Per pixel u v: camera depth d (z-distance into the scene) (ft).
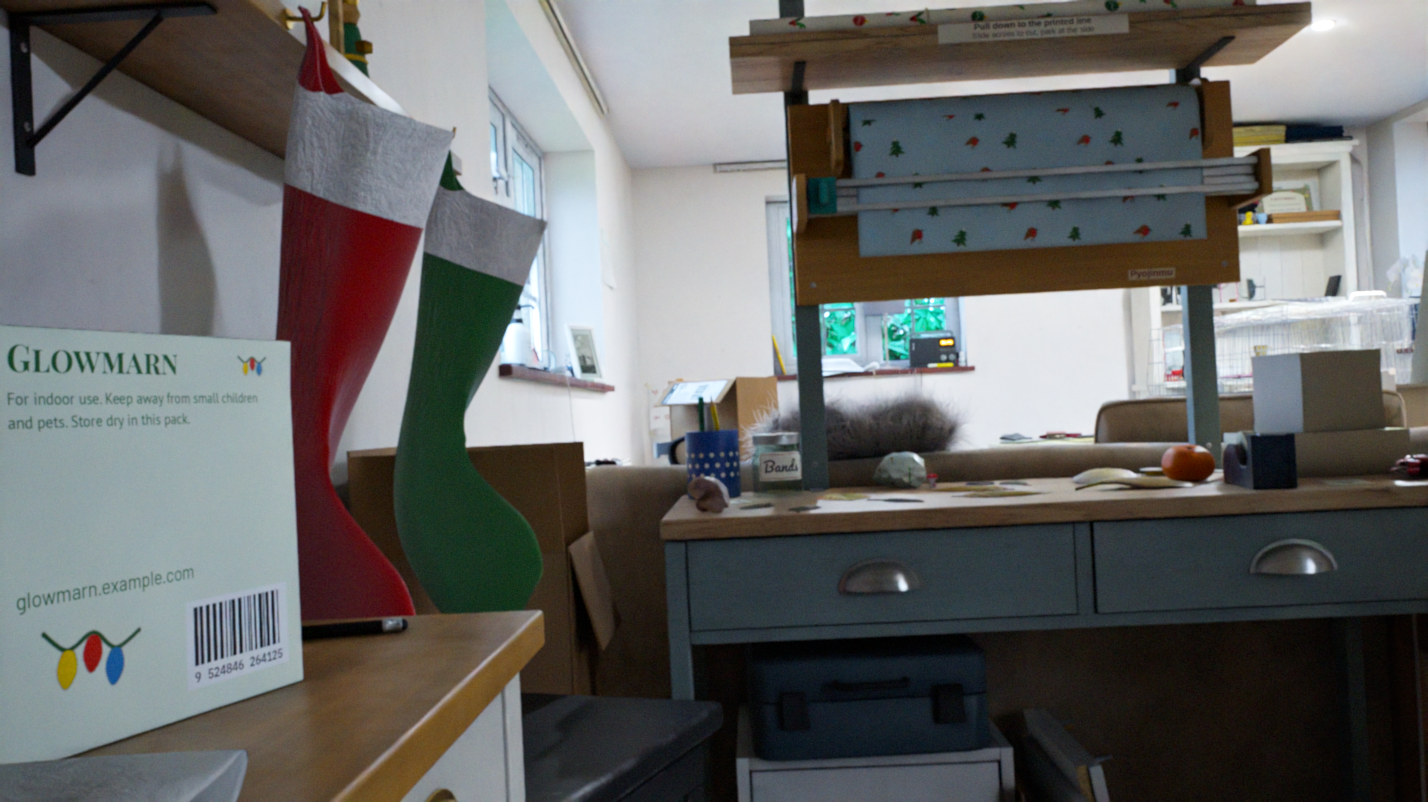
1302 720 6.153
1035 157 5.646
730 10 11.806
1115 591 4.724
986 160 5.653
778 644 5.461
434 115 6.958
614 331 15.628
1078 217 5.632
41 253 3.011
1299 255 18.551
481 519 4.310
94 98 3.294
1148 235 5.618
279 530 1.924
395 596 2.846
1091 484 5.169
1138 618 4.736
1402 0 12.527
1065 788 5.186
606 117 15.724
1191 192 5.591
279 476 1.930
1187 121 5.627
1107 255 5.966
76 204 3.179
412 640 2.288
